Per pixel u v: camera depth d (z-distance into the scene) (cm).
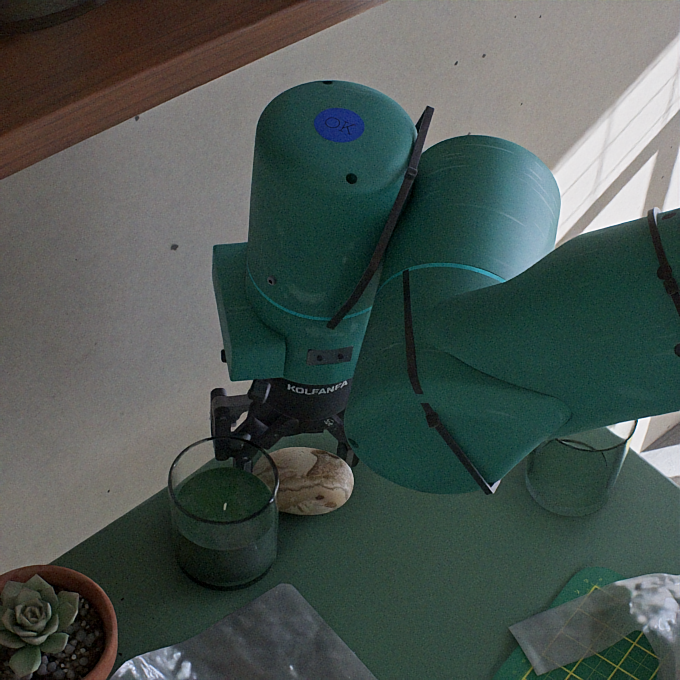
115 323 102.8
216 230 104.4
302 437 112.8
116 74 57.8
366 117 81.5
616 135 138.6
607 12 123.3
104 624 93.8
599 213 146.6
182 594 102.0
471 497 109.2
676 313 66.1
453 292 75.7
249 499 101.7
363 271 84.4
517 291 71.5
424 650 99.6
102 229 95.7
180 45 59.4
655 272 67.0
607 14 123.5
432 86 112.0
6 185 86.9
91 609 94.3
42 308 96.3
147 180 95.8
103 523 117.8
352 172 78.7
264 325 89.7
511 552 105.8
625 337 67.7
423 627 100.9
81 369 103.3
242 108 98.0
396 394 72.4
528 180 82.6
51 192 90.1
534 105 124.4
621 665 98.7
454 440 73.3
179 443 118.4
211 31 60.1
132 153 93.1
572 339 69.2
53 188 90.0
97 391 106.3
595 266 69.2
